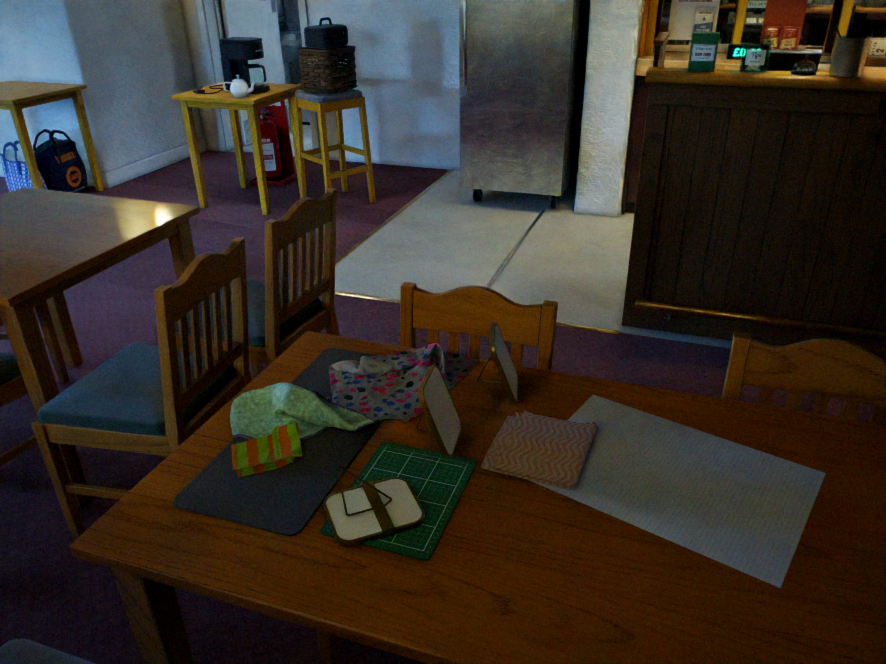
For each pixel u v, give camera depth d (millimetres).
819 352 1345
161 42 5622
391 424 1318
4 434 2570
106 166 5280
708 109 2745
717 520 1085
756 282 2982
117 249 2159
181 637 1212
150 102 5605
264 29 6465
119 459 2433
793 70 2556
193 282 1726
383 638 907
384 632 914
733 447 1244
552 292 3582
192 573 1005
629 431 1289
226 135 6212
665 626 916
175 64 5805
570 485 1144
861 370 1329
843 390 1352
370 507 1104
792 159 2727
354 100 4565
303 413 1293
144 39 5449
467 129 4553
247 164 5866
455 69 5278
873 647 885
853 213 2741
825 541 1044
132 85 5405
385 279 3751
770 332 3040
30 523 2162
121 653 1754
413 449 1246
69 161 5028
